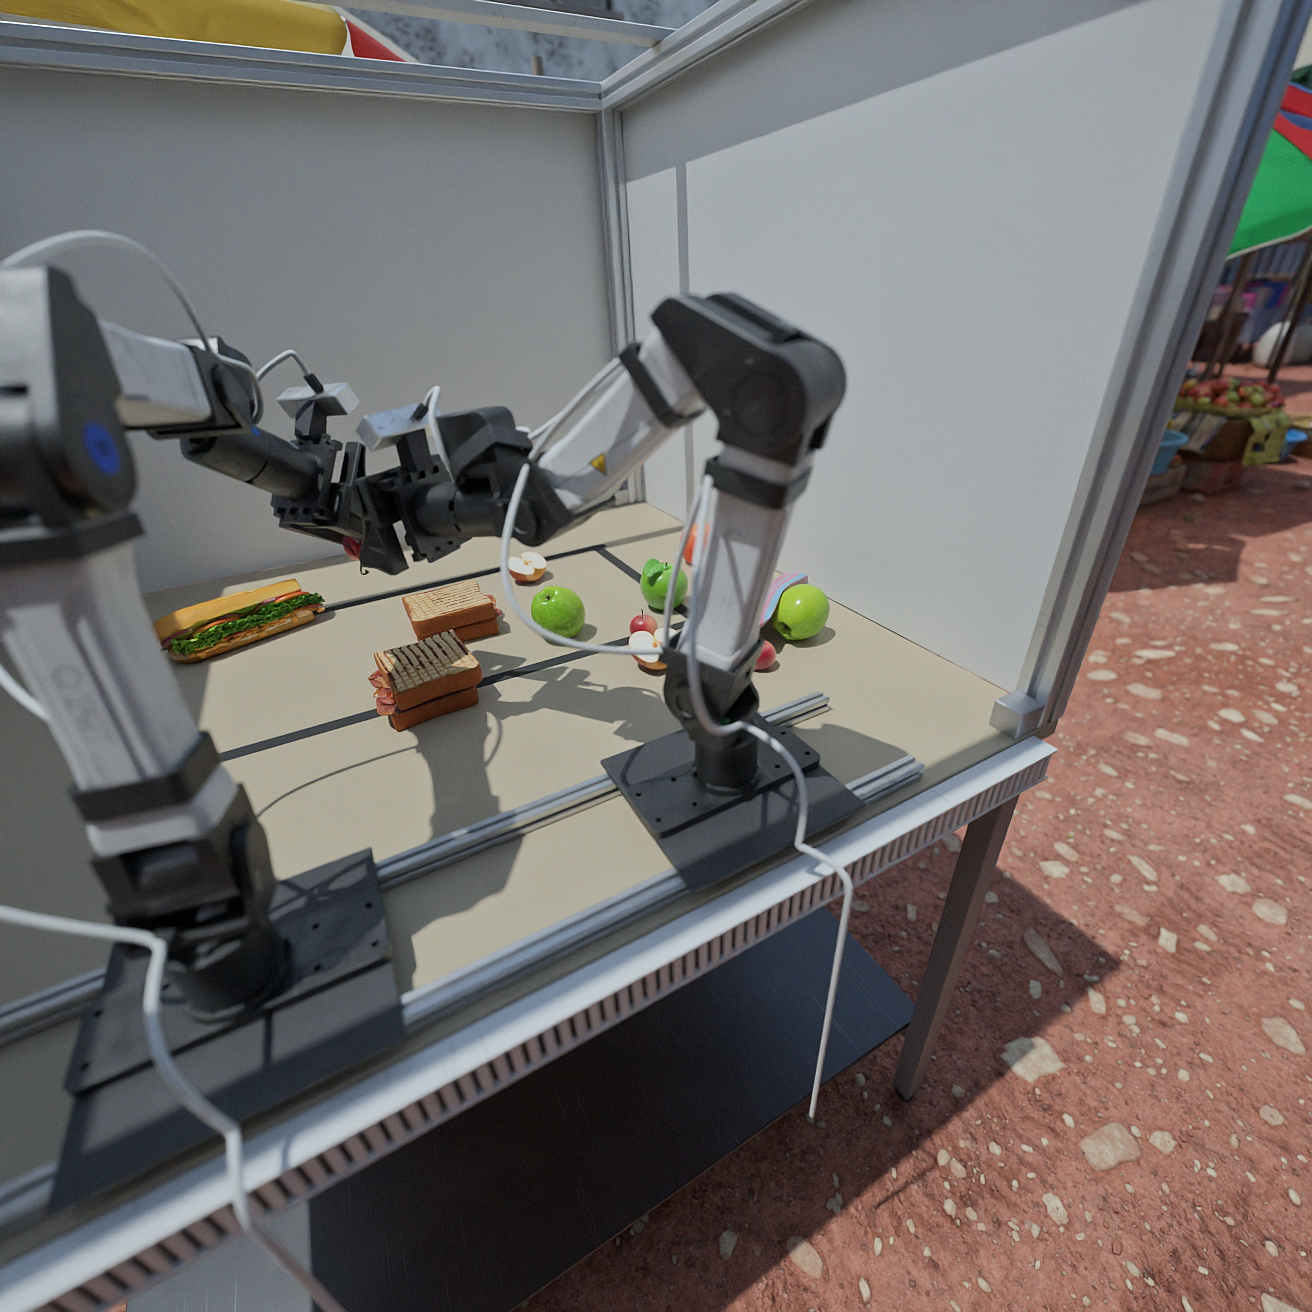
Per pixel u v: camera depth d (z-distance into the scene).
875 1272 0.999
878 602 0.951
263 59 0.937
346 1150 0.414
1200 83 0.460
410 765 0.715
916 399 0.794
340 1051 0.419
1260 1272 0.983
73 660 0.336
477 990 0.471
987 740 0.713
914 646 0.901
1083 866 1.663
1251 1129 1.140
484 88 1.083
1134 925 1.505
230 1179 0.384
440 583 1.170
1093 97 0.550
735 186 0.975
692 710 0.558
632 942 0.513
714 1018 1.127
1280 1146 1.119
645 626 0.922
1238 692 2.304
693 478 1.331
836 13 0.744
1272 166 2.153
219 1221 0.381
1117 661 2.520
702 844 0.563
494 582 1.165
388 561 0.641
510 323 1.290
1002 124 0.620
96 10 1.004
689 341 0.399
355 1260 0.861
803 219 0.874
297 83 0.965
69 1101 0.423
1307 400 7.050
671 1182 0.923
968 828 0.856
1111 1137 1.135
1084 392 0.621
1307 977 1.380
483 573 1.204
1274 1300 0.951
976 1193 1.080
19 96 0.868
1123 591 3.067
